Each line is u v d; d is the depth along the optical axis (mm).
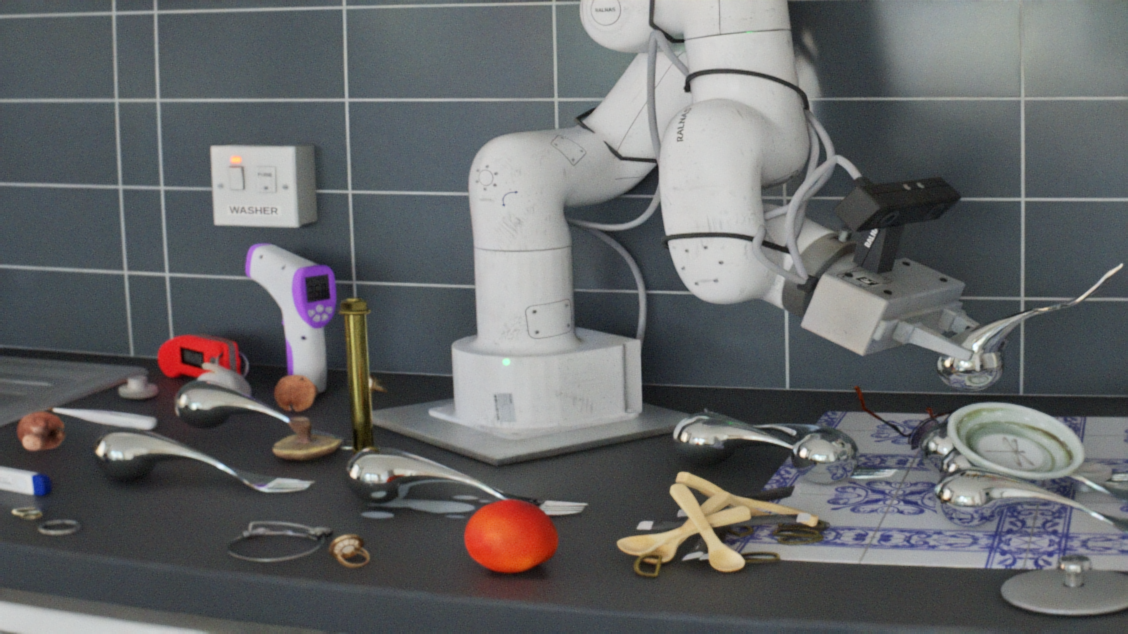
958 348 1189
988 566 1039
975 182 1532
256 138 1678
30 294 1749
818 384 1573
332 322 1673
